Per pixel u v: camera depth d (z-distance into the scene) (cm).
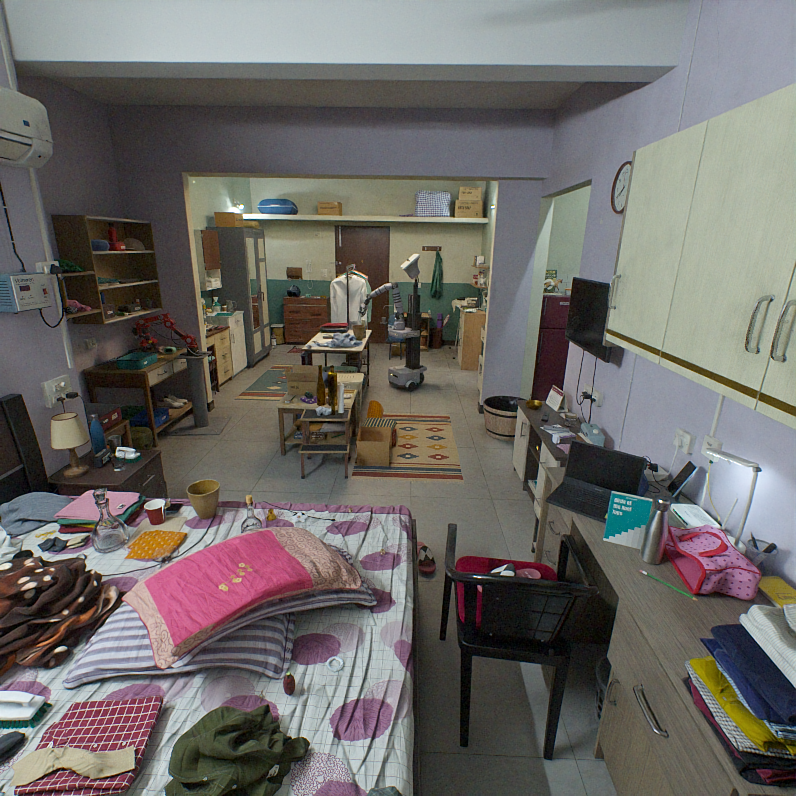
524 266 461.8
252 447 415.7
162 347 458.8
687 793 107.8
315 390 410.8
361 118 409.2
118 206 434.3
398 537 209.7
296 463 387.0
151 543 199.3
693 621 131.5
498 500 336.2
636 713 131.8
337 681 140.0
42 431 250.2
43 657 141.8
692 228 140.6
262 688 137.5
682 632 127.6
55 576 153.2
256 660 139.7
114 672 136.8
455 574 152.4
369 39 218.4
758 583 136.6
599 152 306.0
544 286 509.5
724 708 96.4
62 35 222.1
